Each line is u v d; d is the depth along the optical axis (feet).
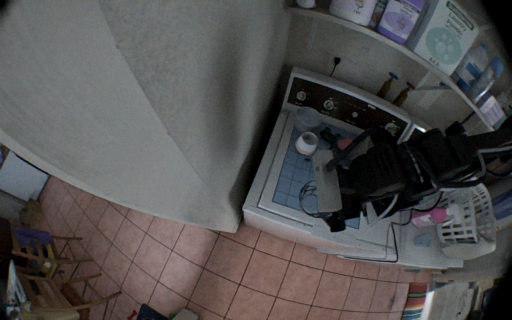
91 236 3.787
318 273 3.452
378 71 1.788
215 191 1.217
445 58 0.644
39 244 1.754
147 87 0.332
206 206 0.948
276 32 1.294
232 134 1.153
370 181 0.512
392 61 1.521
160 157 0.408
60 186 4.699
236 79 0.853
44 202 4.178
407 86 1.653
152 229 4.124
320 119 1.956
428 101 1.554
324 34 1.764
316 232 1.449
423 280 2.549
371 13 0.848
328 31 1.696
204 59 0.503
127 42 0.223
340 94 1.930
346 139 1.444
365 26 1.023
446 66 0.694
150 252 3.763
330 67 2.169
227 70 0.706
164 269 3.542
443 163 0.319
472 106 0.606
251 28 0.747
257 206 1.678
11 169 2.494
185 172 0.573
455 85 0.675
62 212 4.080
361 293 2.945
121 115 0.246
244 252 3.862
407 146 0.455
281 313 2.945
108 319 2.381
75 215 4.100
